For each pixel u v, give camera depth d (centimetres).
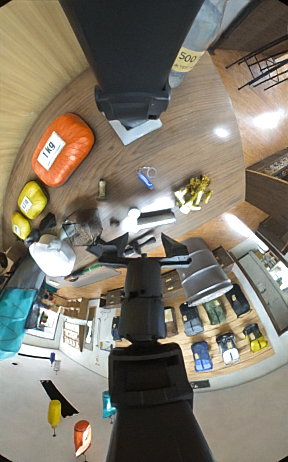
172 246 16.4
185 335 120.4
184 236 141.1
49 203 22.6
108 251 17.3
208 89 7.9
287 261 81.0
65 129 9.6
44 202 19.6
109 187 23.2
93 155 17.8
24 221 21.0
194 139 17.0
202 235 144.6
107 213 27.7
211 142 17.1
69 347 173.4
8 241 27.8
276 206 55.9
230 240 165.8
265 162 62.0
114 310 233.9
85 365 116.9
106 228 30.9
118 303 198.8
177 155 19.7
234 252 202.9
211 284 85.0
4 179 12.0
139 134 15.1
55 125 8.5
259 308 79.8
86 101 9.3
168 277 188.1
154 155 19.5
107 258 17.2
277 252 104.8
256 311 80.3
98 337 182.3
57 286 62.3
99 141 16.1
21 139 8.9
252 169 70.6
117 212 27.9
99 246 34.5
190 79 6.8
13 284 18.9
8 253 33.4
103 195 21.8
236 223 137.6
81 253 37.3
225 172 22.2
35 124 8.6
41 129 10.1
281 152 48.3
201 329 105.6
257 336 47.3
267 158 62.6
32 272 29.0
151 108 5.5
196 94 9.4
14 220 18.5
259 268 174.8
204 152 19.0
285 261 84.6
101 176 21.2
